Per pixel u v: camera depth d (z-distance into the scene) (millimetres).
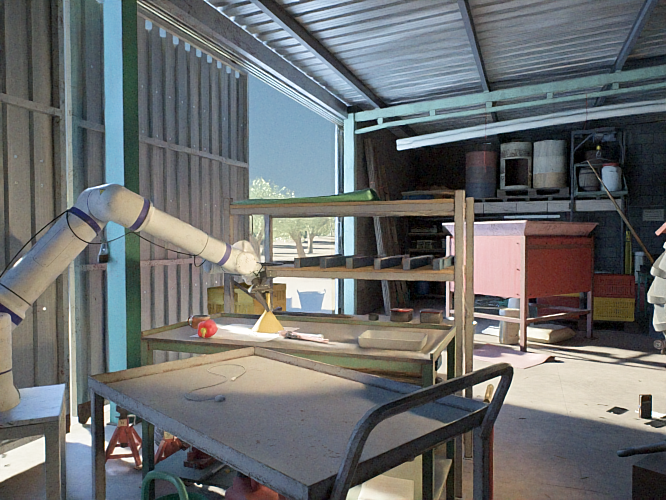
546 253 5615
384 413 788
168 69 4157
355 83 6497
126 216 1872
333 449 1006
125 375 1505
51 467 1539
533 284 5492
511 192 10018
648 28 5480
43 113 2983
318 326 2414
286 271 2664
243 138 5257
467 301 2802
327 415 1200
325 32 5101
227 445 950
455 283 2369
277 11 4476
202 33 4339
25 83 2906
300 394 1362
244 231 5288
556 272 5733
